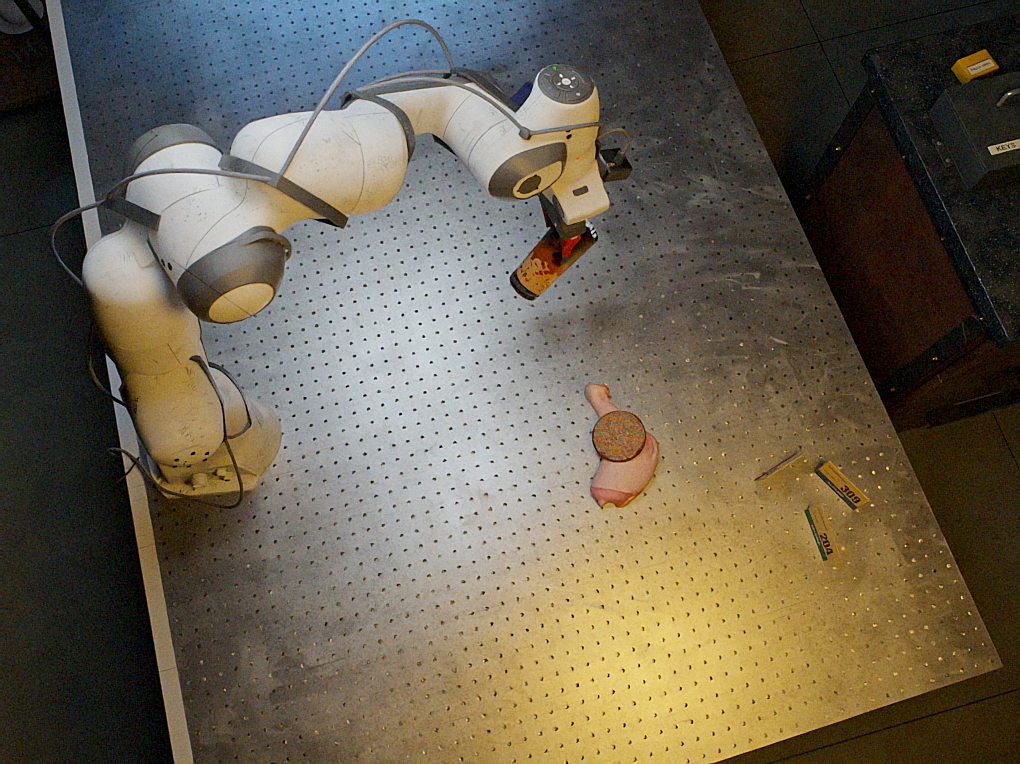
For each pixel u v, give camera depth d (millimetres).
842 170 1861
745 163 1630
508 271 1568
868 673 1347
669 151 1640
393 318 1542
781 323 1530
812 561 1401
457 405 1490
